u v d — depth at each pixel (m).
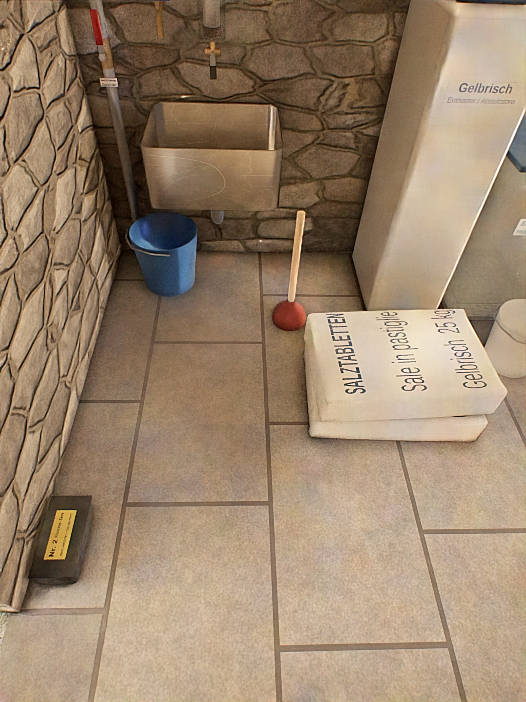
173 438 1.400
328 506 1.275
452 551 1.206
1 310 0.993
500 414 1.499
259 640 1.059
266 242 1.996
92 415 1.445
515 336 1.467
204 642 1.053
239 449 1.383
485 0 1.079
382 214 1.579
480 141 1.283
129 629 1.065
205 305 1.794
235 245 2.003
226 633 1.066
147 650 1.039
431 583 1.152
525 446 1.423
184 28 1.405
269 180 1.403
